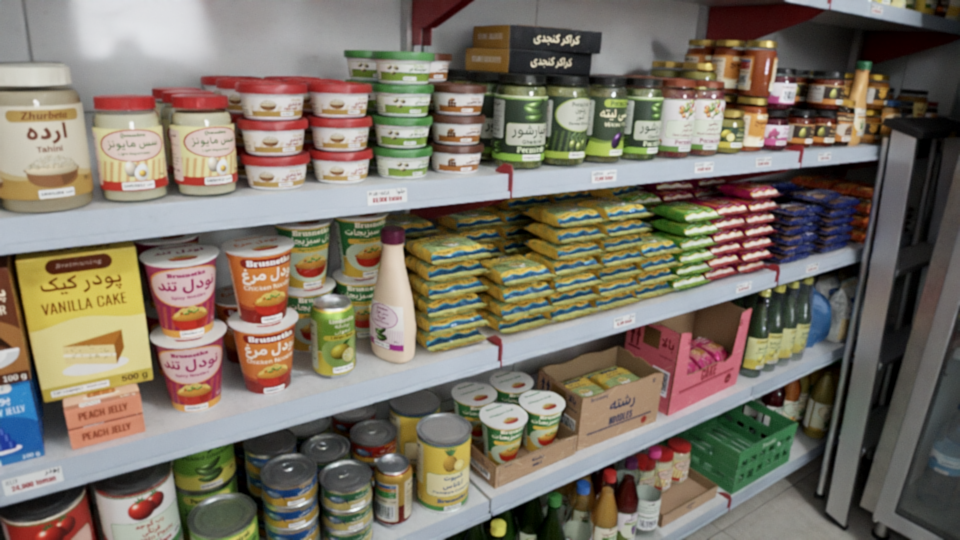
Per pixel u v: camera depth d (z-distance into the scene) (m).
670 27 1.546
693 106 1.200
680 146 1.215
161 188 0.734
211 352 0.820
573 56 1.120
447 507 1.137
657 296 1.341
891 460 1.697
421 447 1.116
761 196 1.441
